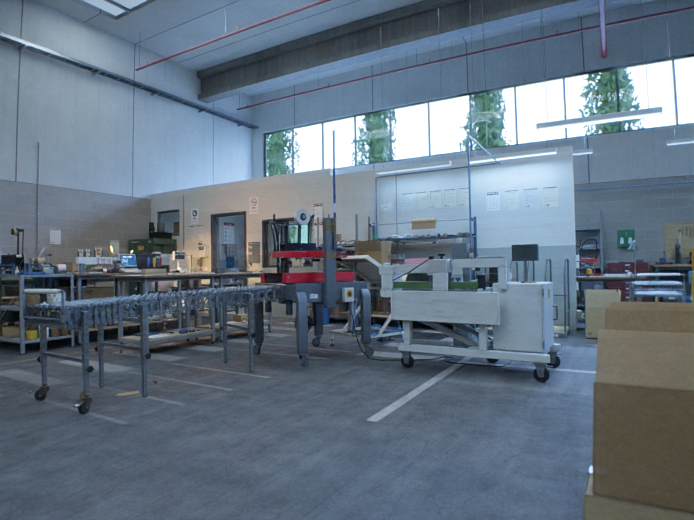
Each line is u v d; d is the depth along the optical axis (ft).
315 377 12.991
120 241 33.359
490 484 6.370
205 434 8.519
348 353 16.574
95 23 31.215
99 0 29.005
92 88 31.548
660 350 3.919
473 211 23.291
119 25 31.657
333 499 6.050
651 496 3.732
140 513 5.664
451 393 11.109
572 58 31.609
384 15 30.927
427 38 29.684
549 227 21.492
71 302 10.599
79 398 10.751
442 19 29.367
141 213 34.947
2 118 26.518
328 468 7.021
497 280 13.633
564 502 5.783
